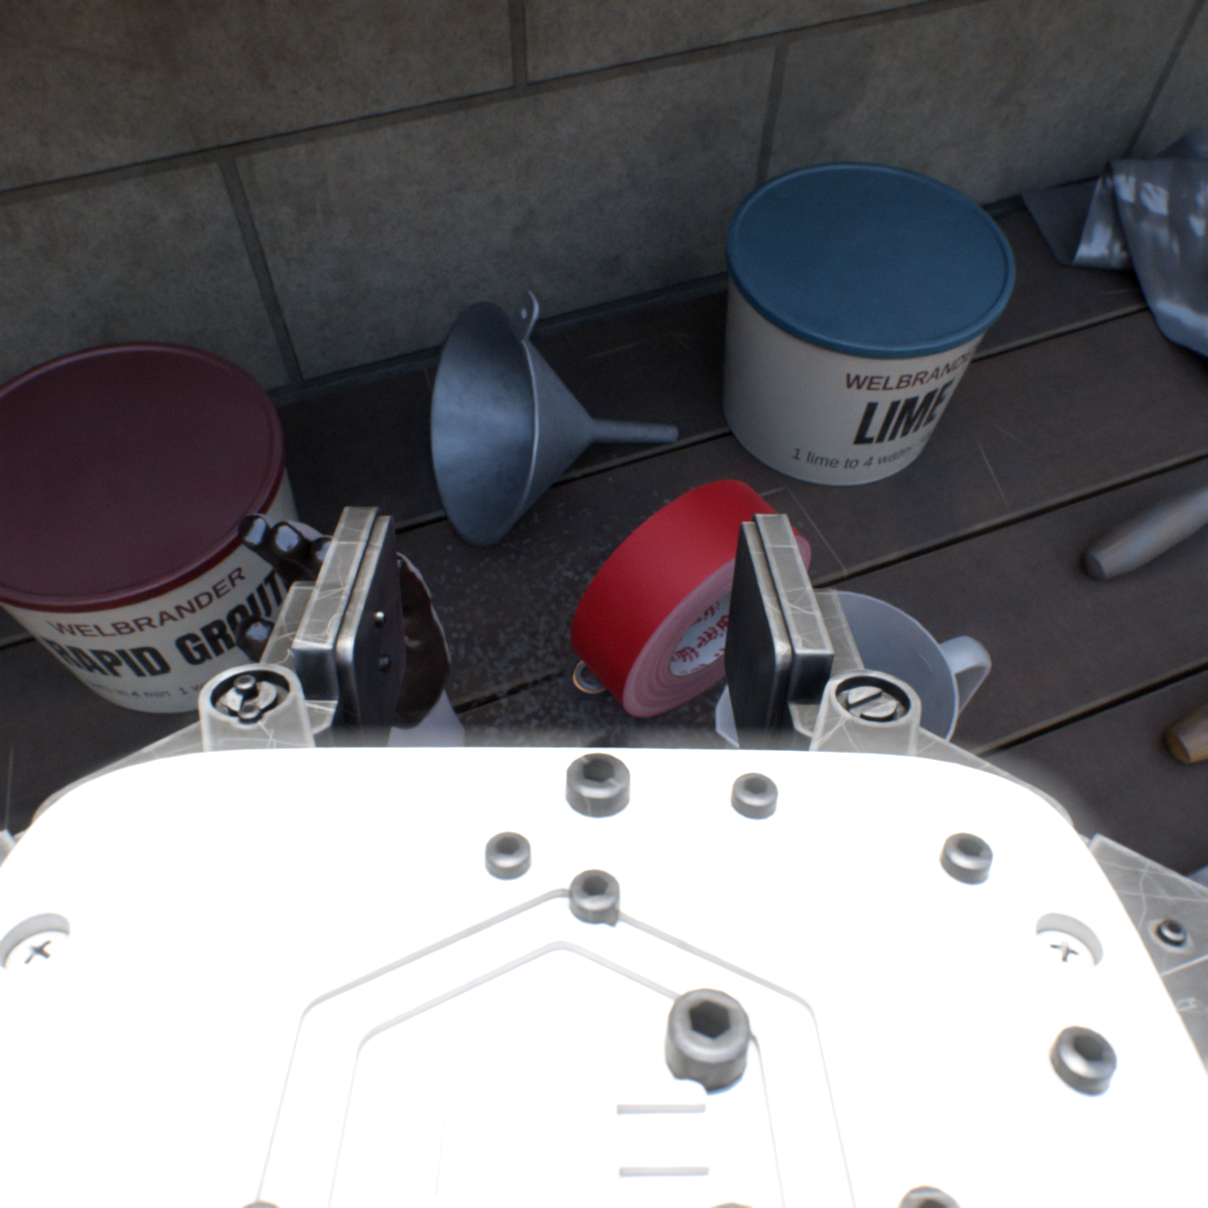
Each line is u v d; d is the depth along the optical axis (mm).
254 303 777
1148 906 115
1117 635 719
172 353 637
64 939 83
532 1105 70
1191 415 832
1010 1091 73
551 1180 66
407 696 556
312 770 96
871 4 774
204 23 613
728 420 810
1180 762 667
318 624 136
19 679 682
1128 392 845
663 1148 68
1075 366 860
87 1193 65
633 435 770
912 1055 75
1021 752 669
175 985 77
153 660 605
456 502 763
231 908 83
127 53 610
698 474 788
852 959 81
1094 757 668
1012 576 744
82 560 553
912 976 80
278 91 660
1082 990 81
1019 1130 71
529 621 715
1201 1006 104
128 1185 65
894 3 781
